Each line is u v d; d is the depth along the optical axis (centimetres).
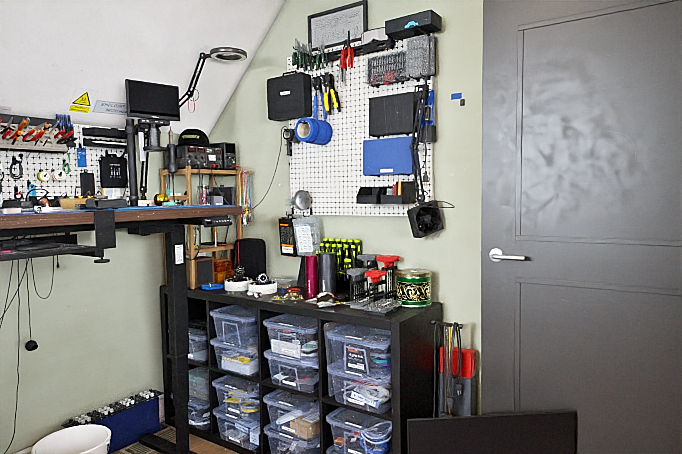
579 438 182.5
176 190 283.4
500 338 194.9
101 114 242.3
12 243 158.1
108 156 243.5
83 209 189.6
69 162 231.3
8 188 213.2
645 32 163.2
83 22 204.0
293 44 257.6
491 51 189.1
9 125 207.5
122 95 241.4
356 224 242.9
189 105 272.5
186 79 257.8
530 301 187.9
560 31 176.2
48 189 226.0
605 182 172.0
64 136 219.1
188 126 284.1
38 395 227.5
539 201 183.7
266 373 232.9
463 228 211.6
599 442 179.1
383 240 234.7
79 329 241.3
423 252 223.1
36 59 203.8
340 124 241.6
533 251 186.1
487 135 192.0
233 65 270.2
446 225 215.9
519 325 190.3
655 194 164.7
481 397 200.8
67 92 222.9
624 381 173.4
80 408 243.1
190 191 255.0
